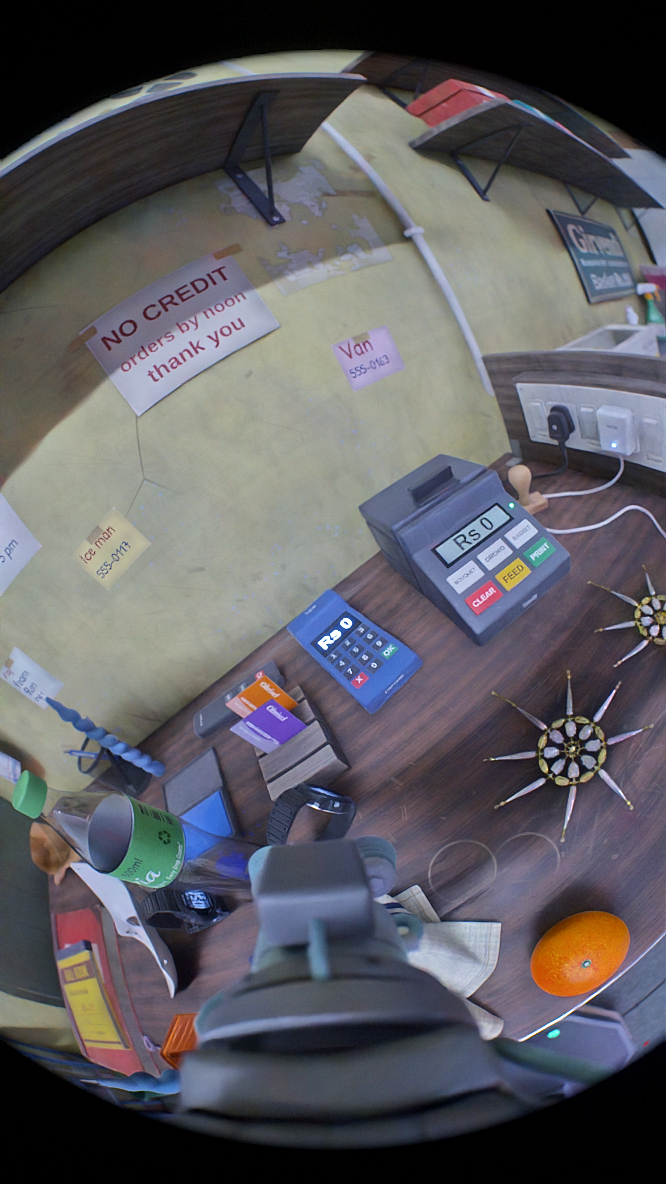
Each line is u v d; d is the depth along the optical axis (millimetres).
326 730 346
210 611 482
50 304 201
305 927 63
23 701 391
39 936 226
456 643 362
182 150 96
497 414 539
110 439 327
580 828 176
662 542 283
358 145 186
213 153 126
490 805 231
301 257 302
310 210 260
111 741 375
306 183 227
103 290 228
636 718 204
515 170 238
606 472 386
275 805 231
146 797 413
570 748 218
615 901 117
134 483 364
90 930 233
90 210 125
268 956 61
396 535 366
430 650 373
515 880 175
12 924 196
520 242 368
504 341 474
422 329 415
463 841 220
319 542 509
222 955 205
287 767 318
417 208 293
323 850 93
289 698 364
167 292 266
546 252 393
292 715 330
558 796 205
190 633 482
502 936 145
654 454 262
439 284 373
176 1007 150
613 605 282
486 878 188
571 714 238
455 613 343
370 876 128
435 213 304
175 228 216
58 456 303
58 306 209
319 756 310
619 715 216
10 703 380
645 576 276
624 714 213
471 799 243
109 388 298
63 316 221
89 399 292
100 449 326
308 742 328
